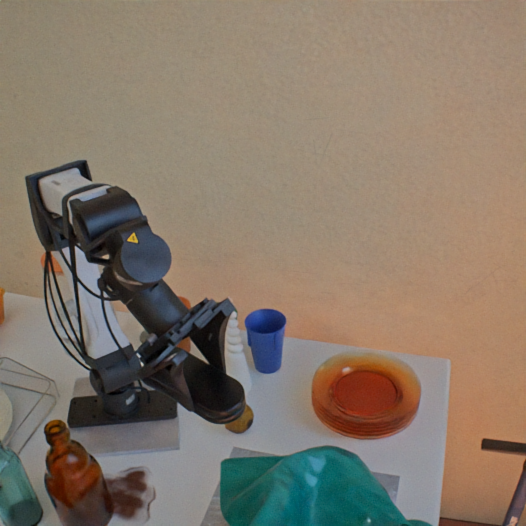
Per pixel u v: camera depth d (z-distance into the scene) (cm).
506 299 125.8
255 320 117.1
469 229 119.9
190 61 117.3
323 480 92.5
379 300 134.7
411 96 109.3
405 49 105.1
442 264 125.7
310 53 110.2
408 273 129.1
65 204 76.3
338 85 112.0
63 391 114.8
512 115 105.7
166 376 74.6
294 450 101.2
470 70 103.7
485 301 127.4
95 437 103.6
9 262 161.2
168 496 93.8
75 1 116.5
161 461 100.0
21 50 125.7
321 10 105.4
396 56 106.2
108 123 129.7
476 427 146.7
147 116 126.3
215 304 74.5
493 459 151.0
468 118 108.4
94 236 71.5
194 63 117.3
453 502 163.8
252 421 103.6
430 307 132.0
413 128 112.4
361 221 125.7
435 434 102.3
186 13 112.2
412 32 103.1
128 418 106.1
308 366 118.8
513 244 118.8
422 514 88.8
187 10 111.9
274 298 142.4
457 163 113.5
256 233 134.3
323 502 90.0
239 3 108.6
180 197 134.8
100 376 97.8
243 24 110.6
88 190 77.6
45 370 120.1
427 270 127.5
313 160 121.5
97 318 97.1
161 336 71.9
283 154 122.6
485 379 138.2
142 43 117.8
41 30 121.9
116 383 99.1
